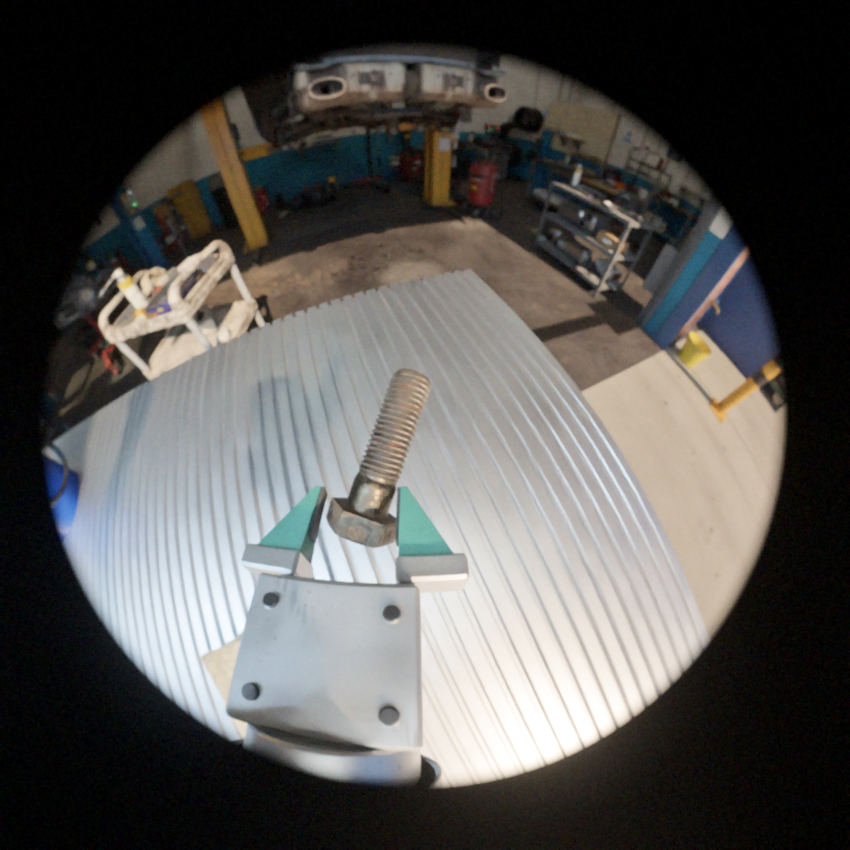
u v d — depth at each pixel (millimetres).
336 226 2965
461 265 2294
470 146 3935
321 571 311
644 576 282
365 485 129
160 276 942
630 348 1769
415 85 685
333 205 3552
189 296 802
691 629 211
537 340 518
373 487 129
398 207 3212
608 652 228
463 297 603
